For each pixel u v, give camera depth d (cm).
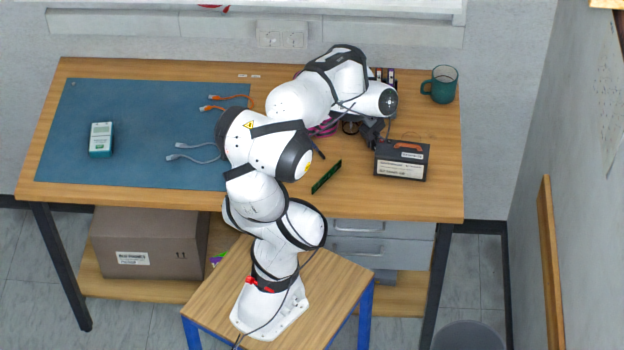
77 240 364.2
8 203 373.6
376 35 284.4
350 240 277.6
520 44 286.7
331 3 241.1
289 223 220.3
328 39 287.3
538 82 298.5
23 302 346.2
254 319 242.3
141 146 280.0
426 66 297.6
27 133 339.2
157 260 319.7
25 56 308.2
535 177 299.3
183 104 290.6
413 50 292.8
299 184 269.7
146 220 313.8
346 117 230.1
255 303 241.9
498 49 289.2
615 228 198.1
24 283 351.7
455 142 278.4
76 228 368.0
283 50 297.5
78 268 355.8
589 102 228.2
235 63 301.8
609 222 203.5
